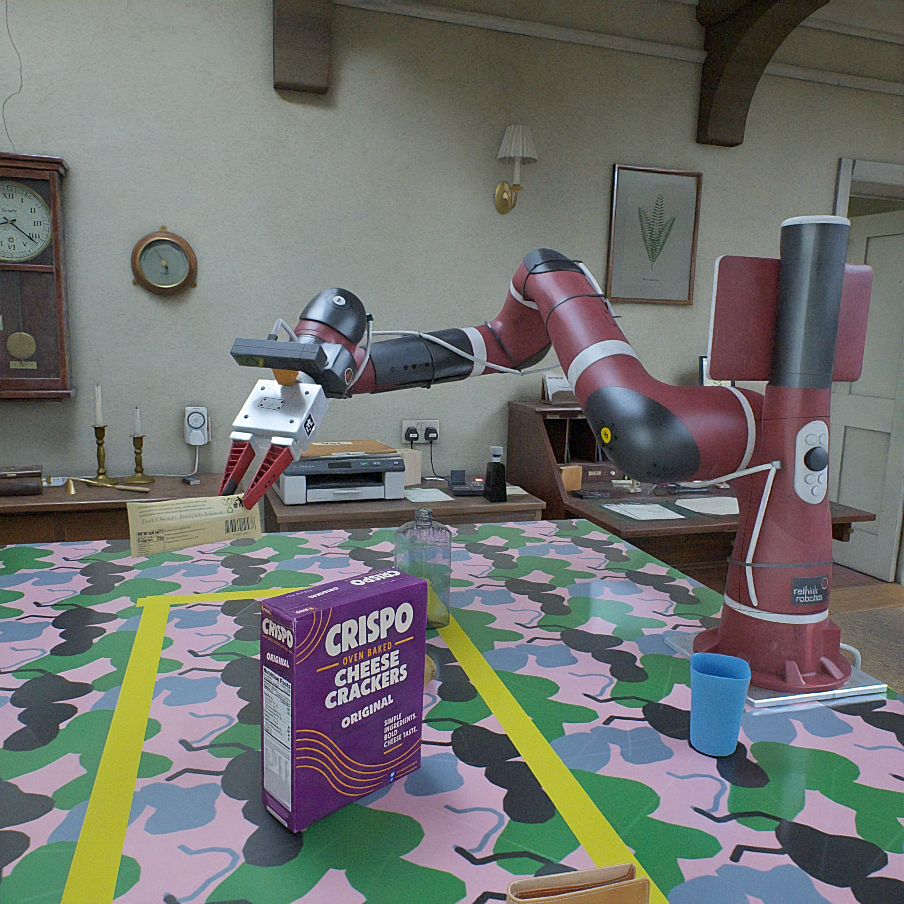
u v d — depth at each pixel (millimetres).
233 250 2622
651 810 775
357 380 1268
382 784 791
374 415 2876
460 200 2842
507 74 2818
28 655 1079
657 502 2636
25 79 2351
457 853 704
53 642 1124
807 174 3301
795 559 1029
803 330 1003
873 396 4347
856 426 4442
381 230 2769
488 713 958
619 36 2918
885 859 713
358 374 1145
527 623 1251
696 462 1042
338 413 2831
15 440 2509
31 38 2339
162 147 2501
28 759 830
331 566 1508
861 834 748
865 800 803
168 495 2344
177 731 895
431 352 1314
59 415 2538
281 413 1016
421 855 699
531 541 1725
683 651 1139
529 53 2831
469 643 1165
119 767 820
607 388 1076
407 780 813
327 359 1059
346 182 2702
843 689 1030
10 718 912
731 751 874
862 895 667
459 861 693
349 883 662
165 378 2622
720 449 1047
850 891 671
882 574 4312
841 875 690
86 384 2548
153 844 703
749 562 1051
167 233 2527
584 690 1026
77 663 1059
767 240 3293
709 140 3060
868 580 4323
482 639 1182
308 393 1032
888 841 739
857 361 1096
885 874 693
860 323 1085
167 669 1050
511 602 1343
